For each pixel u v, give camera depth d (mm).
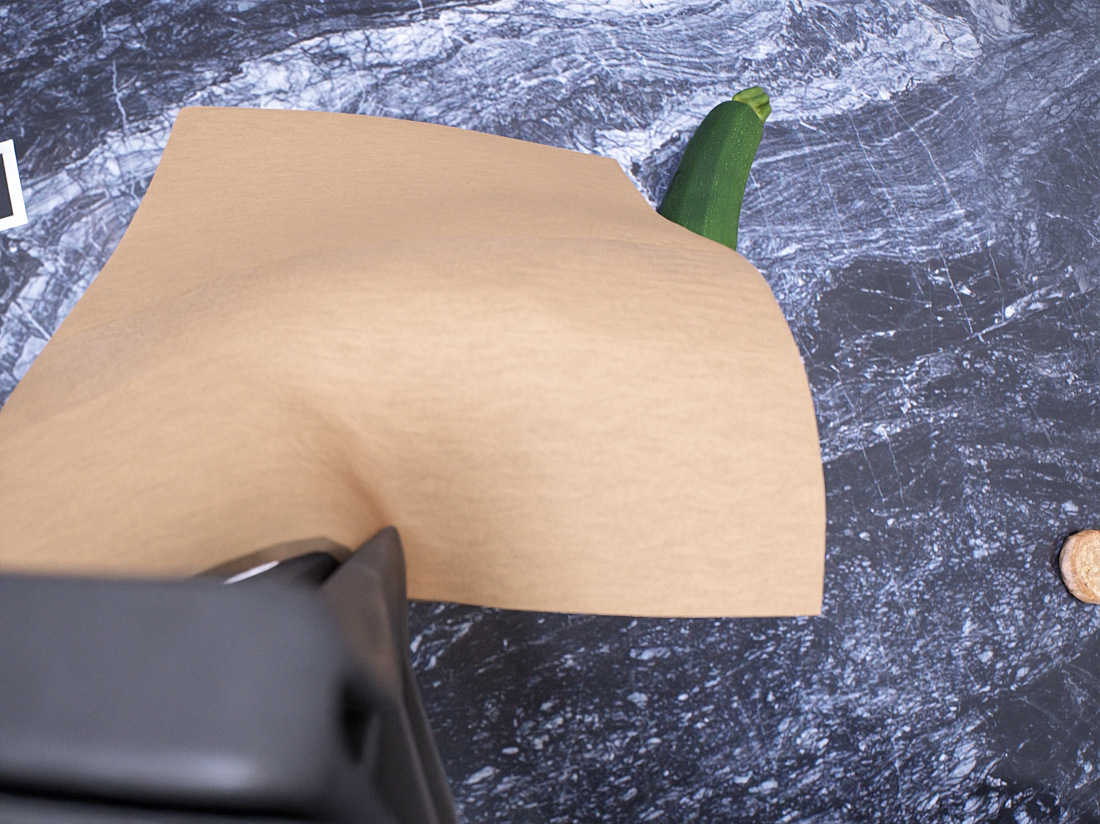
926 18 418
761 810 311
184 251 220
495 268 162
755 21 381
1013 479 377
